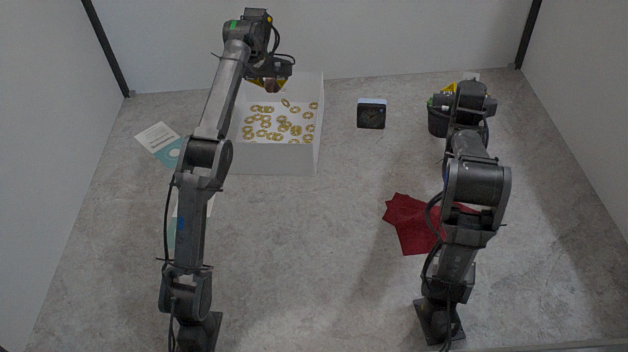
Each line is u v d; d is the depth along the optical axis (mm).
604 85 1074
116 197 1225
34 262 999
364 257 1050
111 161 1324
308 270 1035
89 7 1296
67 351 937
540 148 1254
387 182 1203
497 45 1461
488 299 960
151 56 1443
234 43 916
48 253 1052
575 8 1169
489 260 1024
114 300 1012
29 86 1023
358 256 1053
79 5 1272
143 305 1000
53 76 1122
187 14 1345
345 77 1530
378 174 1224
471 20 1394
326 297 987
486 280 990
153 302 1003
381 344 909
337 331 933
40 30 1079
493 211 650
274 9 1345
